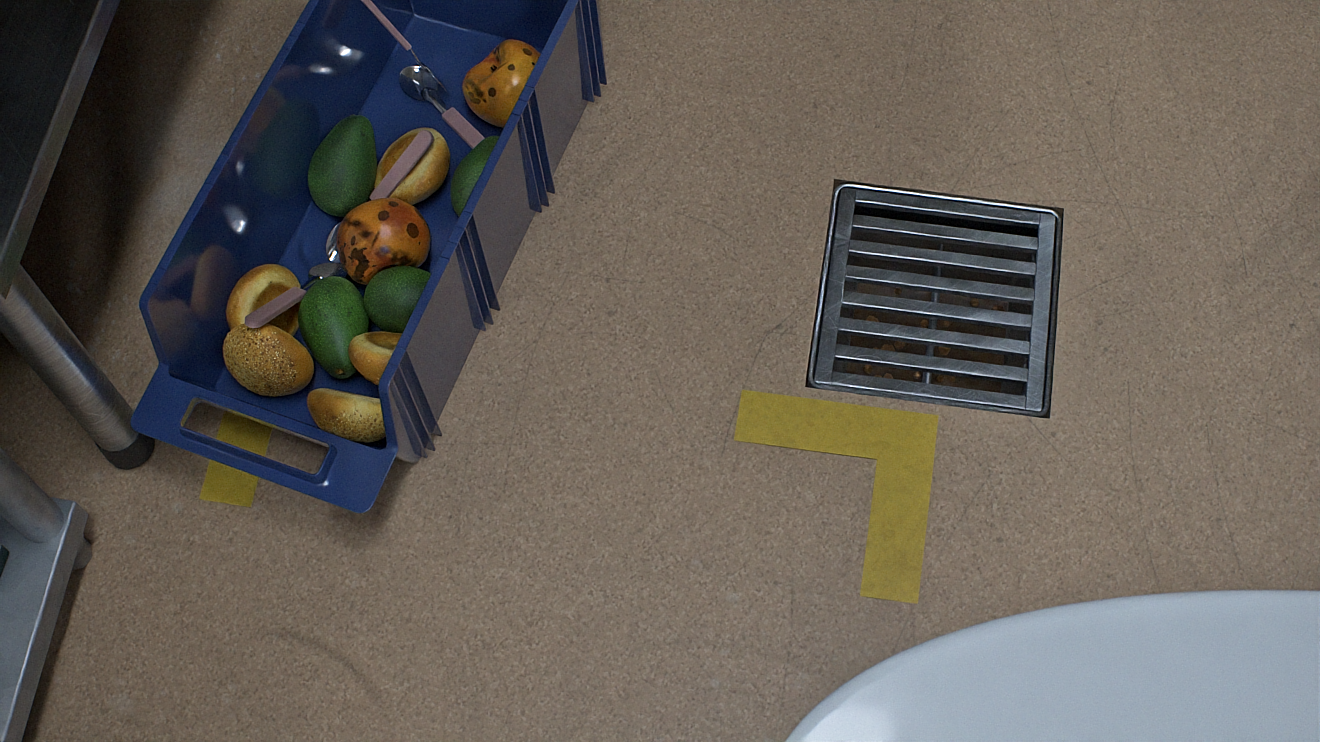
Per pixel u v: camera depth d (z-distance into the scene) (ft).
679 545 4.310
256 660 4.205
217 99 4.958
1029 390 4.473
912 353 4.919
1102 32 4.969
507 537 4.332
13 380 4.570
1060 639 2.665
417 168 4.627
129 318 4.643
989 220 4.718
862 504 4.343
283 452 4.453
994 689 2.634
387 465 4.121
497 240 4.476
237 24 5.078
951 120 4.844
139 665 4.205
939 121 4.844
